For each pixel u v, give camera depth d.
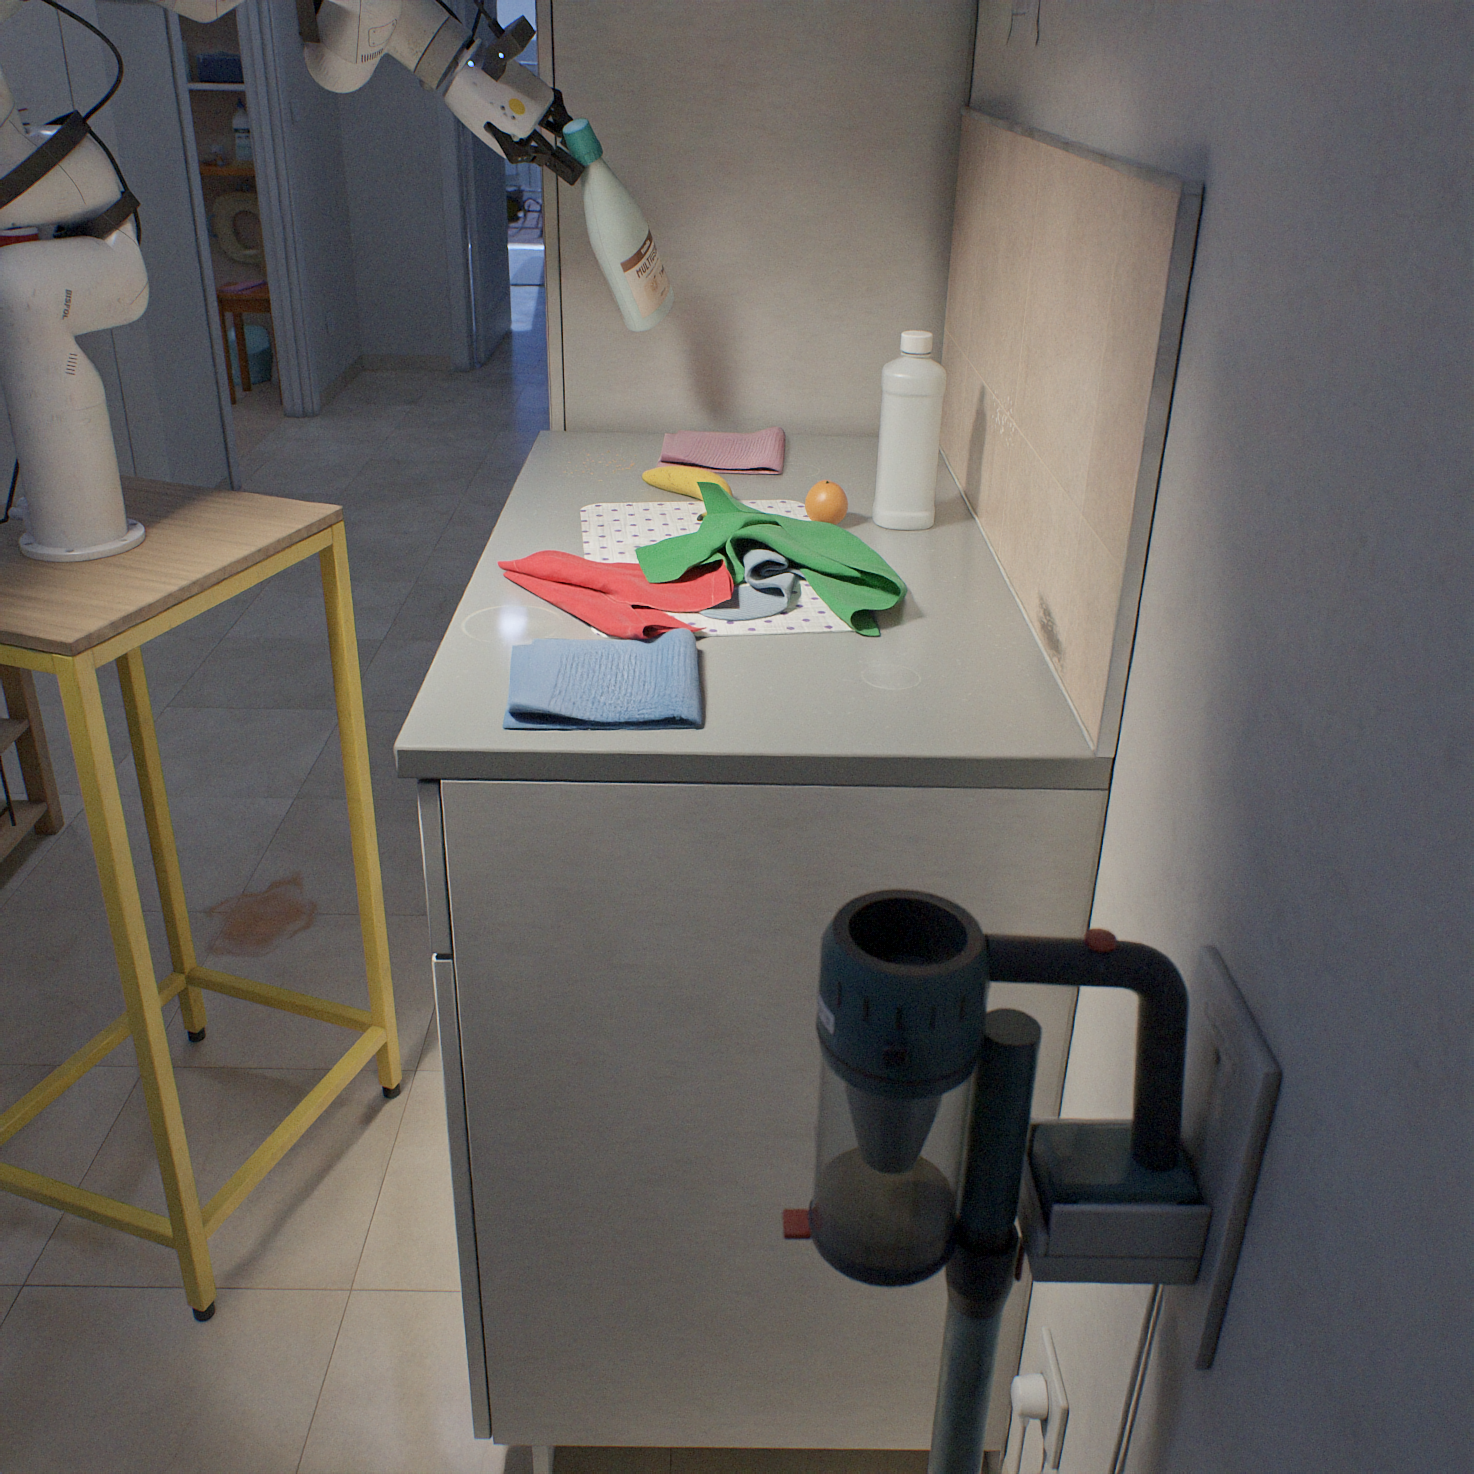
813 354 1.933
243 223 5.968
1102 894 1.130
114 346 3.897
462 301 6.094
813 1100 1.246
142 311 1.488
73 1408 1.561
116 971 2.277
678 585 1.404
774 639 1.297
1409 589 0.638
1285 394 0.782
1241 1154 0.796
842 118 1.803
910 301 1.902
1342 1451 0.690
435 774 1.103
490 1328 1.370
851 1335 1.374
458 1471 1.501
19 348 1.385
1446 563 0.607
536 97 1.604
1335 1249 0.701
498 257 6.700
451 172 5.867
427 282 6.073
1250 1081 0.784
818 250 1.873
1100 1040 1.128
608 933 1.168
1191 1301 0.873
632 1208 1.302
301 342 5.341
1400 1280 0.635
